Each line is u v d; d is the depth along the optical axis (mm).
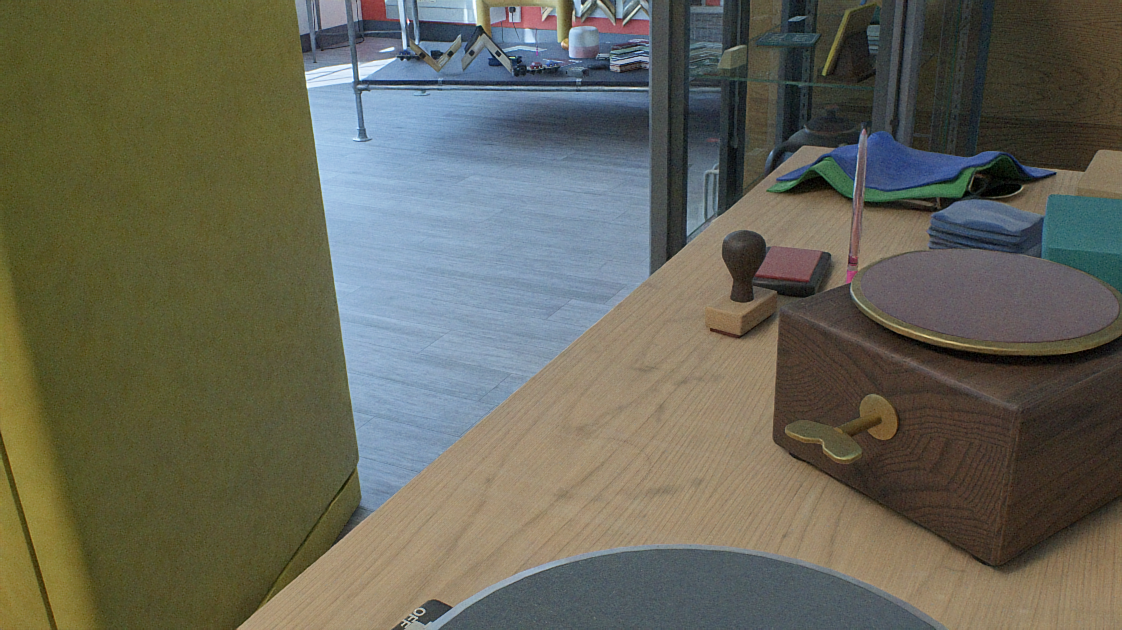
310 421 1907
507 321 2956
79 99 1260
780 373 606
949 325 533
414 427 2438
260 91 1686
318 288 1920
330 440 1994
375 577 536
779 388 610
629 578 445
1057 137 2330
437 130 4911
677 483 605
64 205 1240
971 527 522
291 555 1851
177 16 1453
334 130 4966
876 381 549
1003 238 873
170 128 1446
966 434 510
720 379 718
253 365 1695
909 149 1139
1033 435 494
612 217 3730
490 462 631
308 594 525
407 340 2862
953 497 526
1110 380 520
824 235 965
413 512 586
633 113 5100
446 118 5116
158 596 1457
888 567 531
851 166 1069
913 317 543
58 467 1250
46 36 1201
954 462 520
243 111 1636
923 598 509
